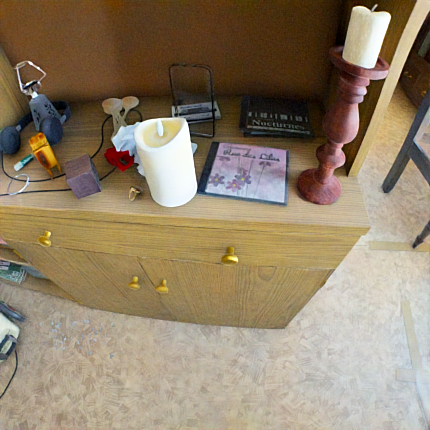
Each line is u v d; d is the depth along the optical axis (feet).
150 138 1.164
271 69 1.762
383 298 3.495
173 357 3.280
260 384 3.010
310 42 1.539
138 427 2.725
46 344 3.359
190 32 1.595
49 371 3.122
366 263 3.858
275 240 1.448
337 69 1.520
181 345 3.373
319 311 3.509
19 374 3.066
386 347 3.068
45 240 1.631
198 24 1.542
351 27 0.718
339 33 1.399
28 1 1.390
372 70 0.746
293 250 1.519
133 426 2.731
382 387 2.763
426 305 3.319
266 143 1.646
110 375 3.134
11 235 1.859
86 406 2.863
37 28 1.546
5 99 1.813
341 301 3.556
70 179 1.345
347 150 1.445
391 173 4.327
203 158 1.593
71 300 3.780
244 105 1.788
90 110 2.028
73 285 2.679
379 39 0.696
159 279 2.125
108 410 2.847
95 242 1.721
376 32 0.675
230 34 1.583
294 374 3.042
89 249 1.828
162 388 3.038
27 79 1.914
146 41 1.665
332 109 1.018
